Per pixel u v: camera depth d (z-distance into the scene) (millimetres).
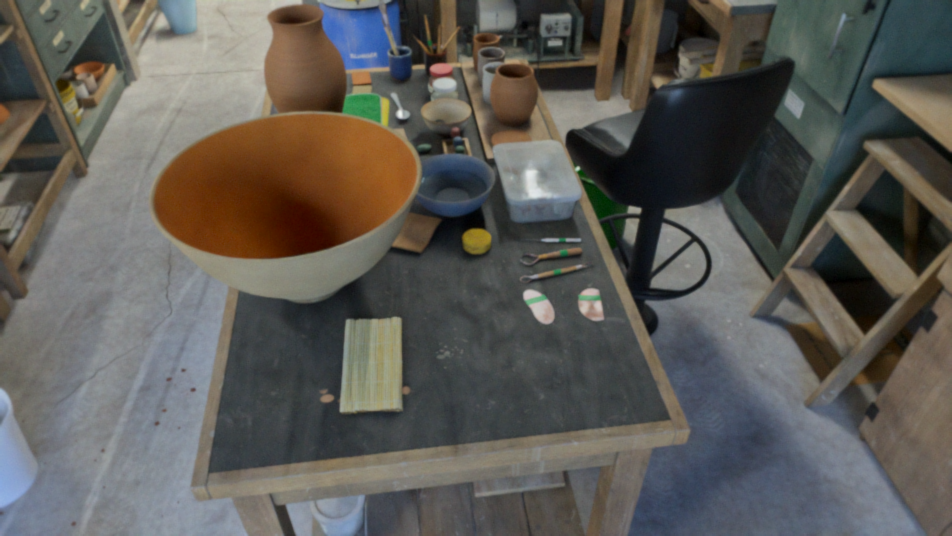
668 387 1362
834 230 2344
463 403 1334
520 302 1542
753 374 2384
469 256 1660
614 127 2104
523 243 1697
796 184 2597
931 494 1871
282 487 1231
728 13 2525
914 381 1897
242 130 1578
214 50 4340
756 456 2139
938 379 1810
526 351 1434
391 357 1407
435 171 1834
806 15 2317
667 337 2513
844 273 2661
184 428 2215
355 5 3360
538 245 1692
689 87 1684
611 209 2697
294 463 1233
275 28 1648
